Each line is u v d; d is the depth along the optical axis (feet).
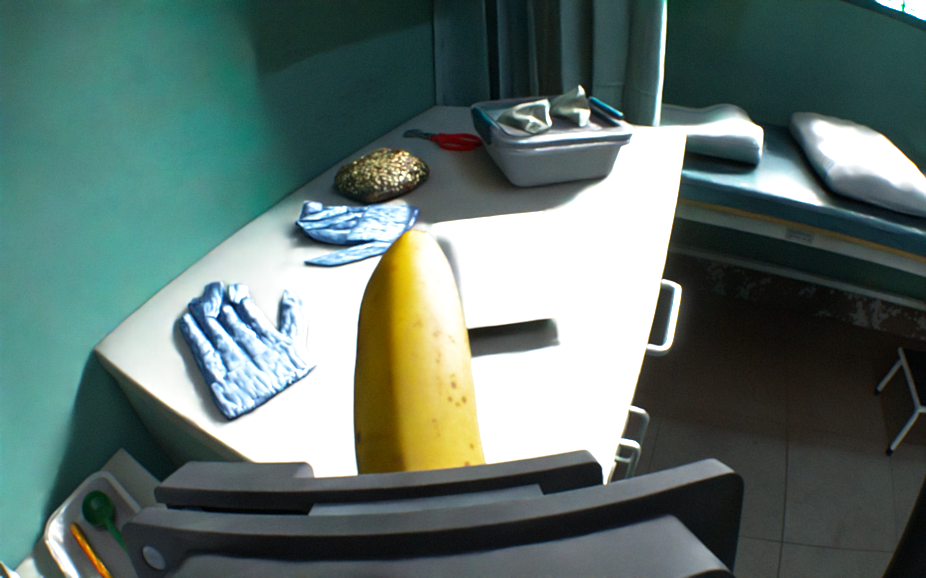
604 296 1.345
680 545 0.187
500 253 1.361
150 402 1.130
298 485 0.272
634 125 2.556
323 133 2.159
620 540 0.203
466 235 1.462
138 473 1.269
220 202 1.698
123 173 1.270
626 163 2.108
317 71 2.013
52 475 1.081
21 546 0.903
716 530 0.224
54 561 0.919
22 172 0.916
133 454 1.431
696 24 4.269
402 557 0.209
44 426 1.065
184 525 0.208
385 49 2.423
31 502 0.981
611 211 1.744
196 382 1.130
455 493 0.270
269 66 1.750
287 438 0.992
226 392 1.062
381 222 1.684
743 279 5.546
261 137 1.818
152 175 1.383
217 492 0.259
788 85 4.143
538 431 0.991
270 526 0.217
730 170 3.282
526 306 1.218
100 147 1.163
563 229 1.652
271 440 0.986
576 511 0.218
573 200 1.825
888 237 2.626
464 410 0.434
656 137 2.395
